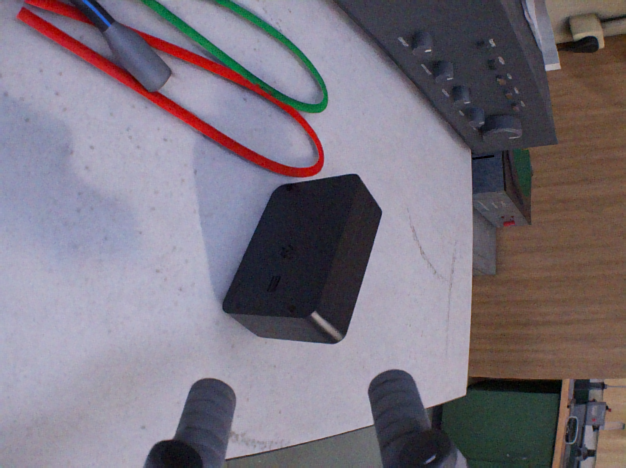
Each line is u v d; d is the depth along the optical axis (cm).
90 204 17.8
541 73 48.7
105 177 18.5
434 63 40.0
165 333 20.6
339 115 34.1
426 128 48.5
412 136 45.1
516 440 211.9
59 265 16.5
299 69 30.3
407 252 42.2
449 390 50.2
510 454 211.6
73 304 16.9
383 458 11.3
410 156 44.2
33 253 15.6
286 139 28.8
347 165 34.5
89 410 16.8
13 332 14.5
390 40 37.3
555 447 196.0
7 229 14.7
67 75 16.8
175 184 21.6
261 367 25.6
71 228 17.0
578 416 222.1
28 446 14.2
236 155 25.1
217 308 23.3
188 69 22.5
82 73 17.4
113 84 18.8
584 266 74.9
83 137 17.6
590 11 71.6
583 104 79.7
